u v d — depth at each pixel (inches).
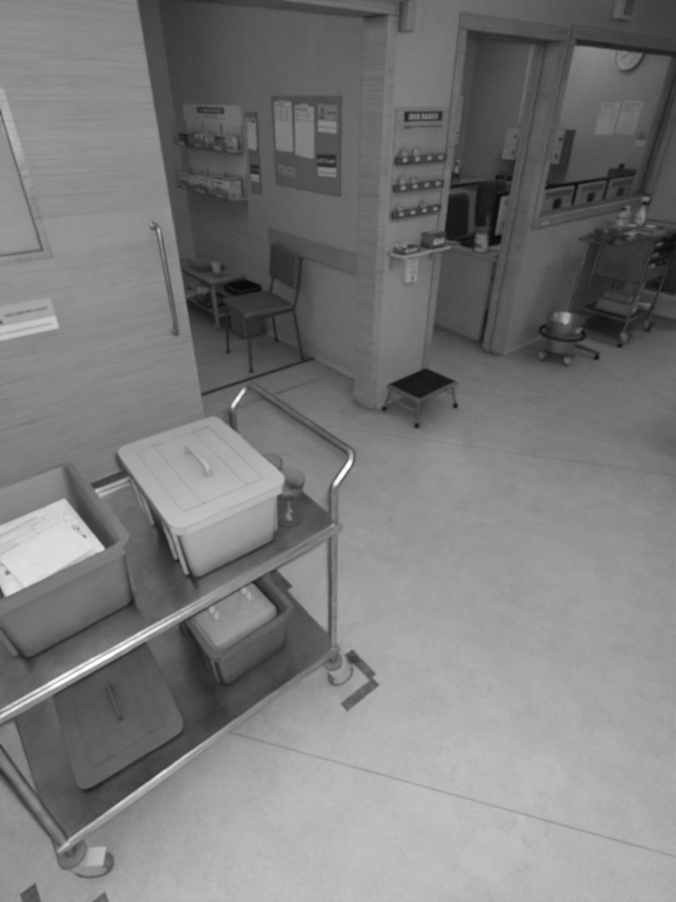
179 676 65.54
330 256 144.51
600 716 70.96
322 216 142.18
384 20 94.38
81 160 71.09
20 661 42.61
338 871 56.53
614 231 156.91
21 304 74.08
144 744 57.93
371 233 115.97
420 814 61.09
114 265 79.78
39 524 46.99
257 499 48.42
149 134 74.97
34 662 42.55
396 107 103.40
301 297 163.66
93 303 80.26
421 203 118.27
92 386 85.89
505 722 70.19
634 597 88.03
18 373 77.84
